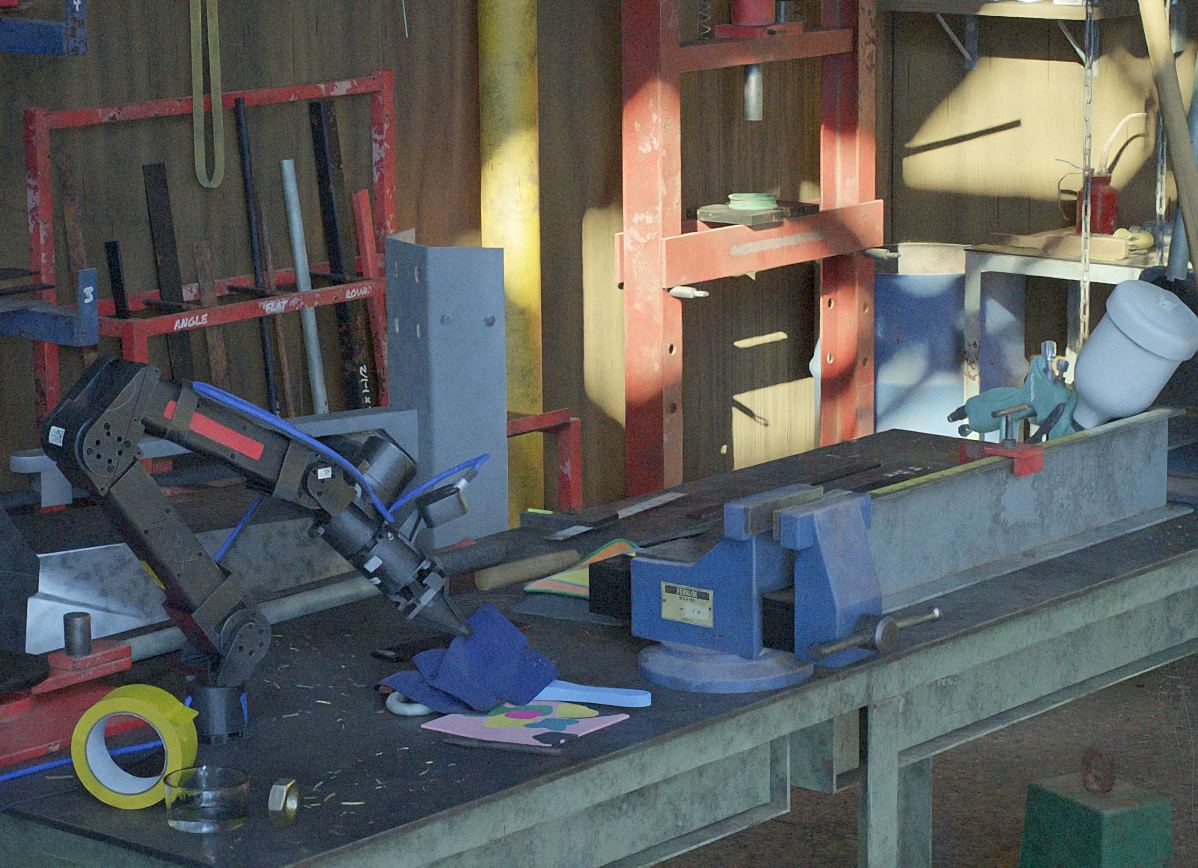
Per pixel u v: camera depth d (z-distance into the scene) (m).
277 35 6.409
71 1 5.292
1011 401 4.626
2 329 5.501
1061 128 7.642
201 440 3.342
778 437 7.749
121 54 6.121
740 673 3.577
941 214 7.891
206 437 3.345
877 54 7.864
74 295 6.104
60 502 4.758
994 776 6.264
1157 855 5.266
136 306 6.180
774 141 7.608
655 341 6.860
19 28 5.359
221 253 6.366
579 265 7.150
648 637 3.667
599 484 7.285
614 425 7.300
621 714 3.485
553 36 7.002
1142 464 4.357
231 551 4.790
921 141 7.895
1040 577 4.052
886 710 3.753
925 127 7.882
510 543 4.261
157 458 6.304
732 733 3.554
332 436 4.989
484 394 4.988
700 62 6.850
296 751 3.379
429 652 3.546
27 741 3.382
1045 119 7.666
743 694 3.563
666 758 3.473
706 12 7.371
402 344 5.054
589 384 7.221
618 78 7.175
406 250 5.011
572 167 7.096
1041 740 6.488
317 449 3.325
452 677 3.482
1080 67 7.585
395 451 3.485
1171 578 4.200
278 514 4.875
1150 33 4.241
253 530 4.809
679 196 6.833
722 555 3.581
